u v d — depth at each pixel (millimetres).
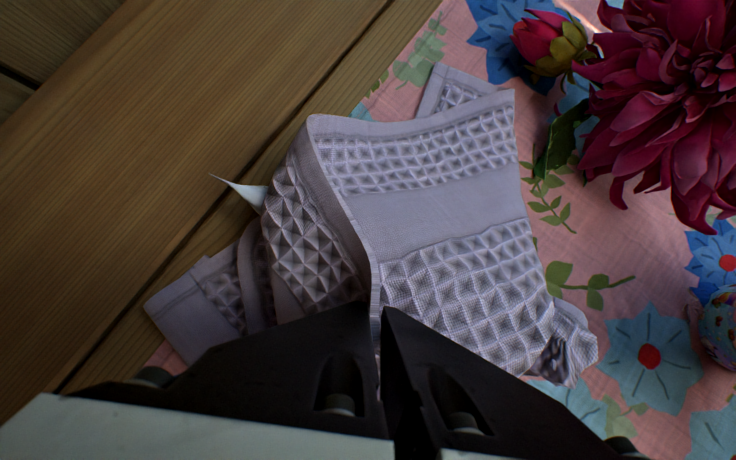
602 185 189
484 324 109
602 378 176
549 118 192
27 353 163
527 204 185
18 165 173
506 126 175
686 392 178
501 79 193
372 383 53
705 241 188
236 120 182
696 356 180
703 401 178
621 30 152
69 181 174
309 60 189
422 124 170
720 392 179
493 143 172
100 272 169
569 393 174
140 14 187
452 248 121
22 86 178
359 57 191
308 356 58
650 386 177
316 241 115
